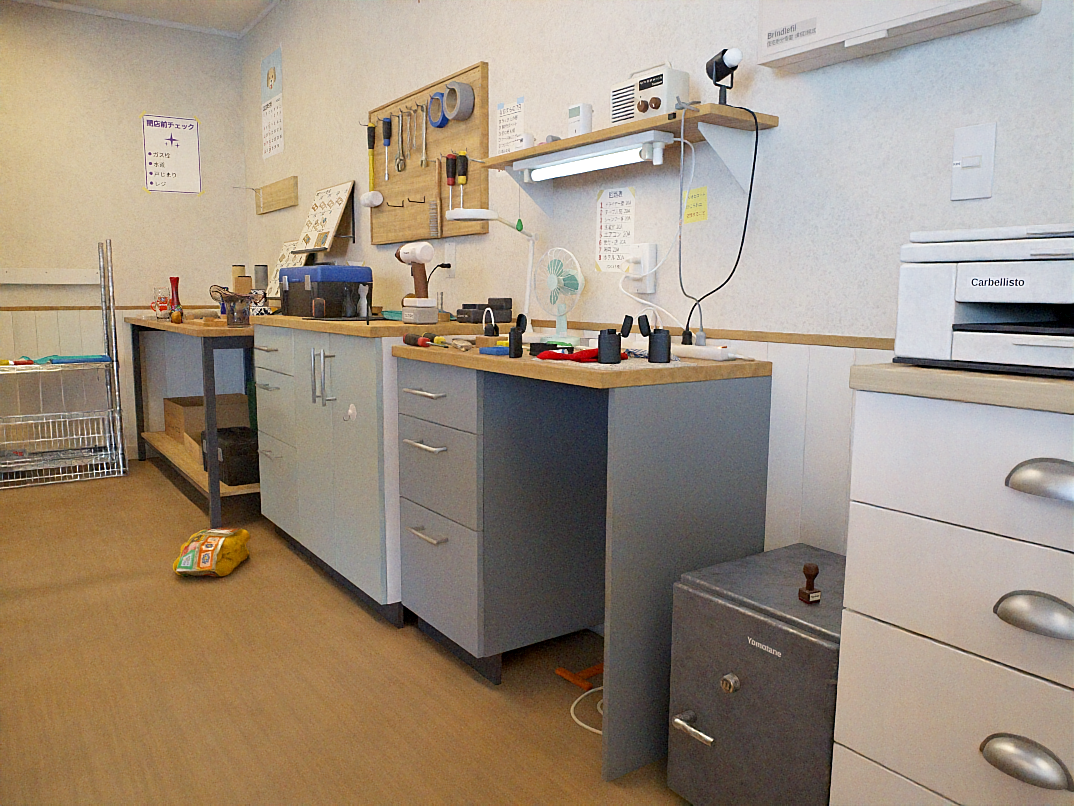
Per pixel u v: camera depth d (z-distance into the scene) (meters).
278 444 2.925
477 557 1.894
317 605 2.460
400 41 3.011
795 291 1.653
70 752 1.648
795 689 1.245
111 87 4.312
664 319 1.972
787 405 1.688
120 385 4.506
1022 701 0.898
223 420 4.234
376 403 2.180
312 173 3.853
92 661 2.062
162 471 4.274
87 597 2.497
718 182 1.800
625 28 2.008
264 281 4.279
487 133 2.555
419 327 2.224
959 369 0.989
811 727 1.225
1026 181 1.274
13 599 2.470
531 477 1.955
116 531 3.193
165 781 1.557
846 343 1.560
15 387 4.217
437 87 2.760
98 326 4.410
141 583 2.625
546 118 2.303
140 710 1.823
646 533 1.557
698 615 1.407
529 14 2.334
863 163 1.506
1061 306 1.112
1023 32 1.259
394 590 2.272
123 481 4.039
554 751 1.681
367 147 3.317
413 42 2.927
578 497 2.045
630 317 1.548
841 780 1.105
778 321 1.694
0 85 4.027
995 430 0.904
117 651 2.123
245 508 3.558
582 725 1.776
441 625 2.070
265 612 2.401
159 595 2.524
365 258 3.410
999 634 0.915
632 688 1.584
